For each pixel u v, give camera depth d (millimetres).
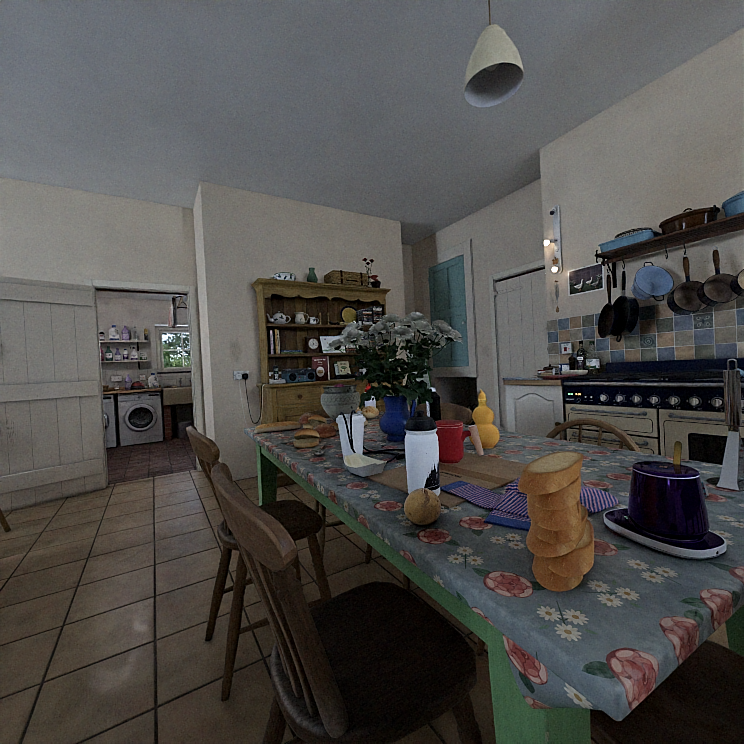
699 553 497
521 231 3979
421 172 3528
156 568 1999
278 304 3788
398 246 4676
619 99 2663
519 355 4079
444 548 570
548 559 475
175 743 1035
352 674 718
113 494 3357
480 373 4578
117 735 1068
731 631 832
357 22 1967
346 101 2542
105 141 2832
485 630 508
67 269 3465
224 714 1116
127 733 1072
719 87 2220
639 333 2644
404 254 5562
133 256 3743
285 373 3443
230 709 1132
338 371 4098
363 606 919
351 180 3609
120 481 3773
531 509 486
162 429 6039
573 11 1968
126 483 3695
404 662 740
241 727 1072
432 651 763
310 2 1847
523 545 567
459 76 2373
